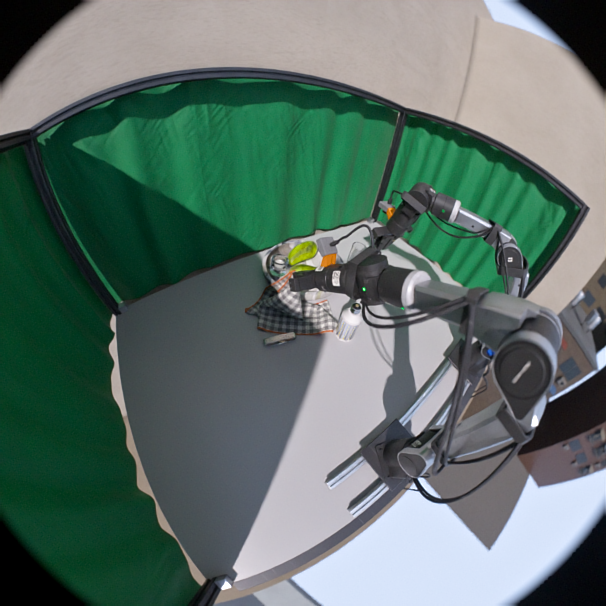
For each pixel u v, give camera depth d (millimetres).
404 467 279
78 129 196
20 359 125
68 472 122
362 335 620
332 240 400
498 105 580
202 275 730
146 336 543
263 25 241
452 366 561
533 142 529
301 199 800
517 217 487
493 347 142
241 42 268
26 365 136
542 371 85
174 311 615
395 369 551
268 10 199
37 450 84
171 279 671
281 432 427
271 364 538
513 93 425
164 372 483
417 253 962
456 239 782
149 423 388
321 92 483
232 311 638
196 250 687
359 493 338
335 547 682
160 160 411
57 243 304
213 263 756
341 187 848
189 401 446
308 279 411
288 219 843
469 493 123
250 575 186
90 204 343
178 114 345
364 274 308
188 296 661
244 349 559
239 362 532
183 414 422
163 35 153
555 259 378
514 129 595
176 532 228
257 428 428
